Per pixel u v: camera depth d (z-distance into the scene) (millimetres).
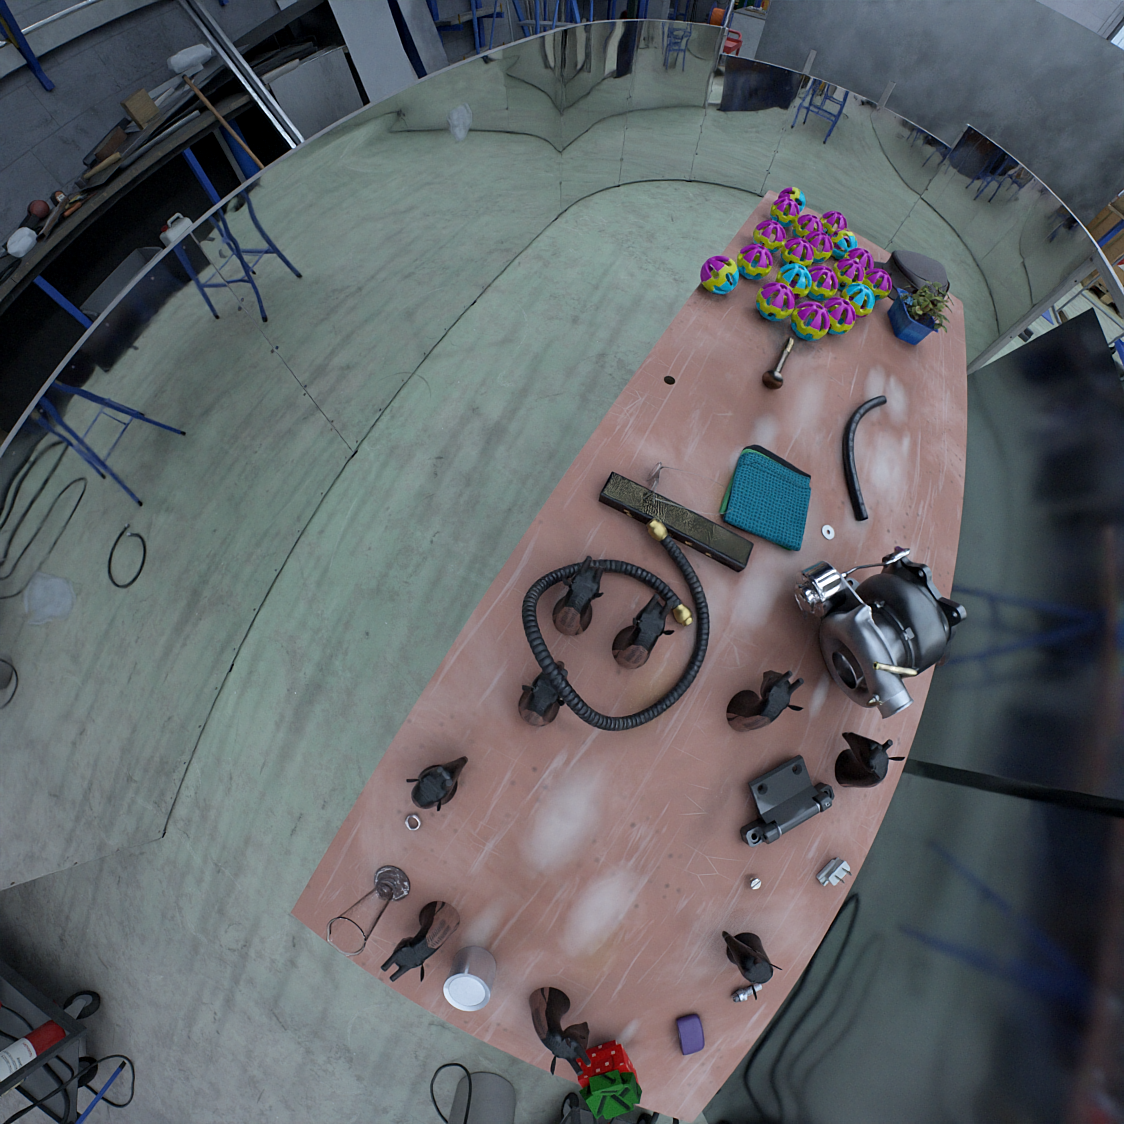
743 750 520
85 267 1263
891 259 787
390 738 1306
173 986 958
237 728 1291
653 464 635
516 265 1931
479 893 466
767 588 583
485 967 405
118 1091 759
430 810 497
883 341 747
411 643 1396
